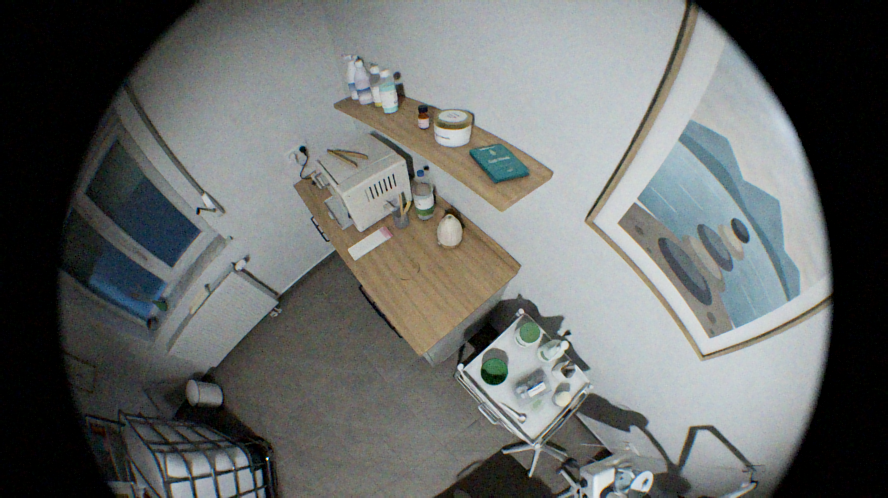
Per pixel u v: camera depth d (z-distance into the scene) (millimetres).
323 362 1731
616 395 907
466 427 1551
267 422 1523
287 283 1863
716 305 303
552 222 666
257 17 269
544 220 689
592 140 381
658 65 142
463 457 1467
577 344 970
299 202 1412
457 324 928
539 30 244
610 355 801
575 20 176
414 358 1743
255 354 1743
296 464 1403
